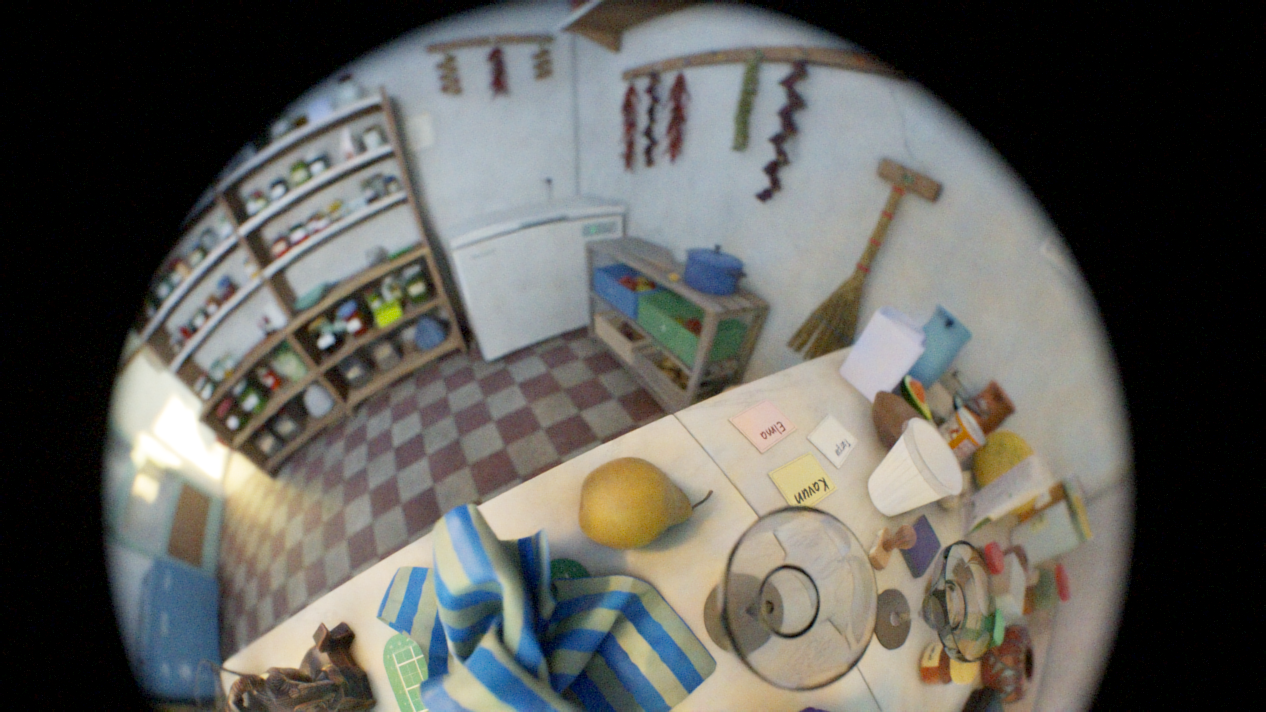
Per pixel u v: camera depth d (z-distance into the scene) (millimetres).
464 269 1048
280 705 102
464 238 910
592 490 228
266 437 1092
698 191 778
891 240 385
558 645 201
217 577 879
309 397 1214
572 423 1424
